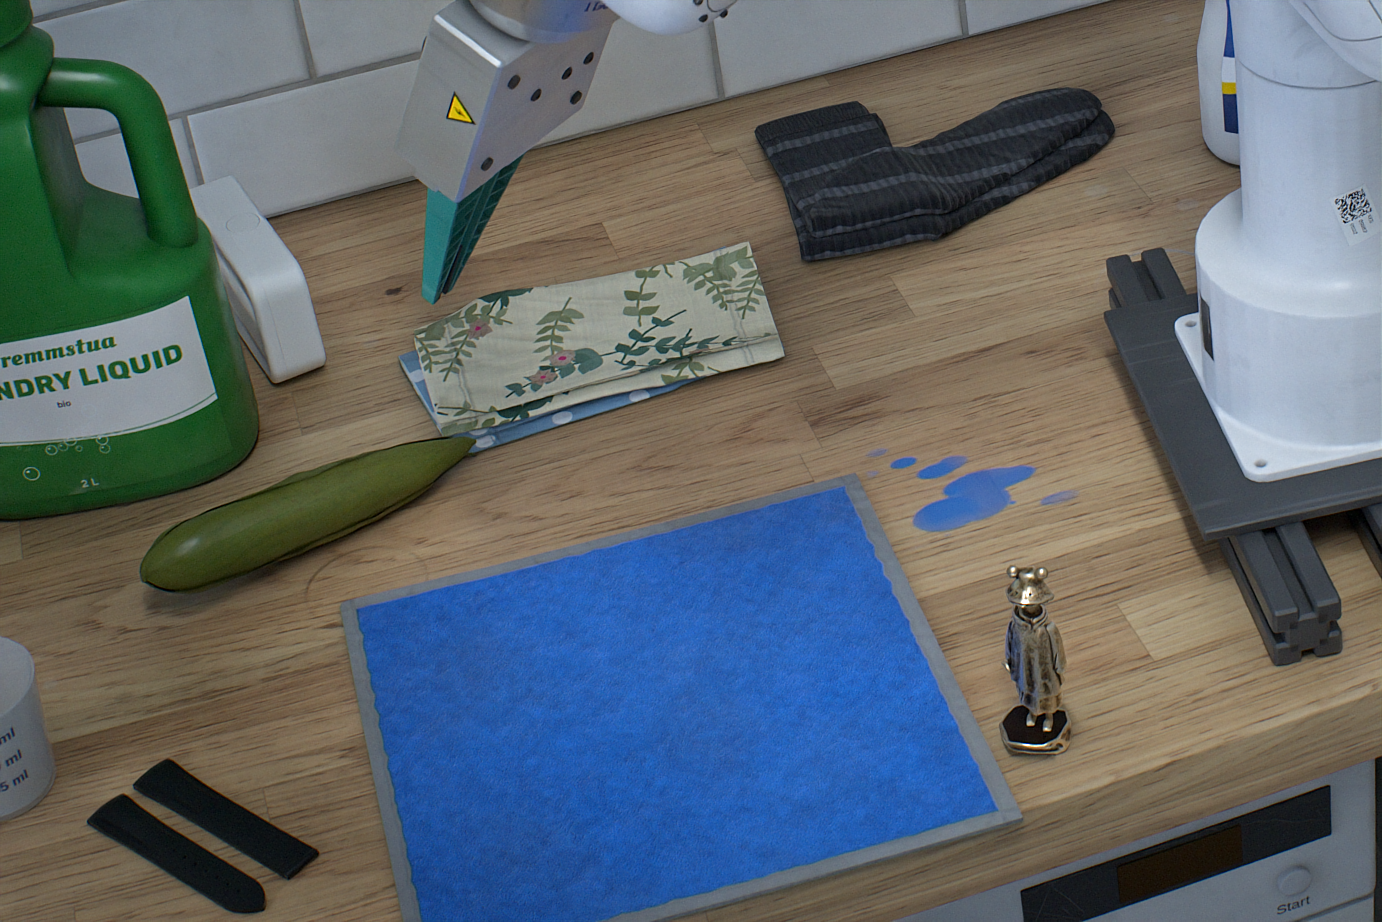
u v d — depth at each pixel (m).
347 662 1.179
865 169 1.474
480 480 1.291
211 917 1.043
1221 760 1.091
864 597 1.186
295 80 1.494
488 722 1.133
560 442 1.313
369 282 1.457
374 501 1.252
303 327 1.362
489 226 1.497
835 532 1.229
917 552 1.215
